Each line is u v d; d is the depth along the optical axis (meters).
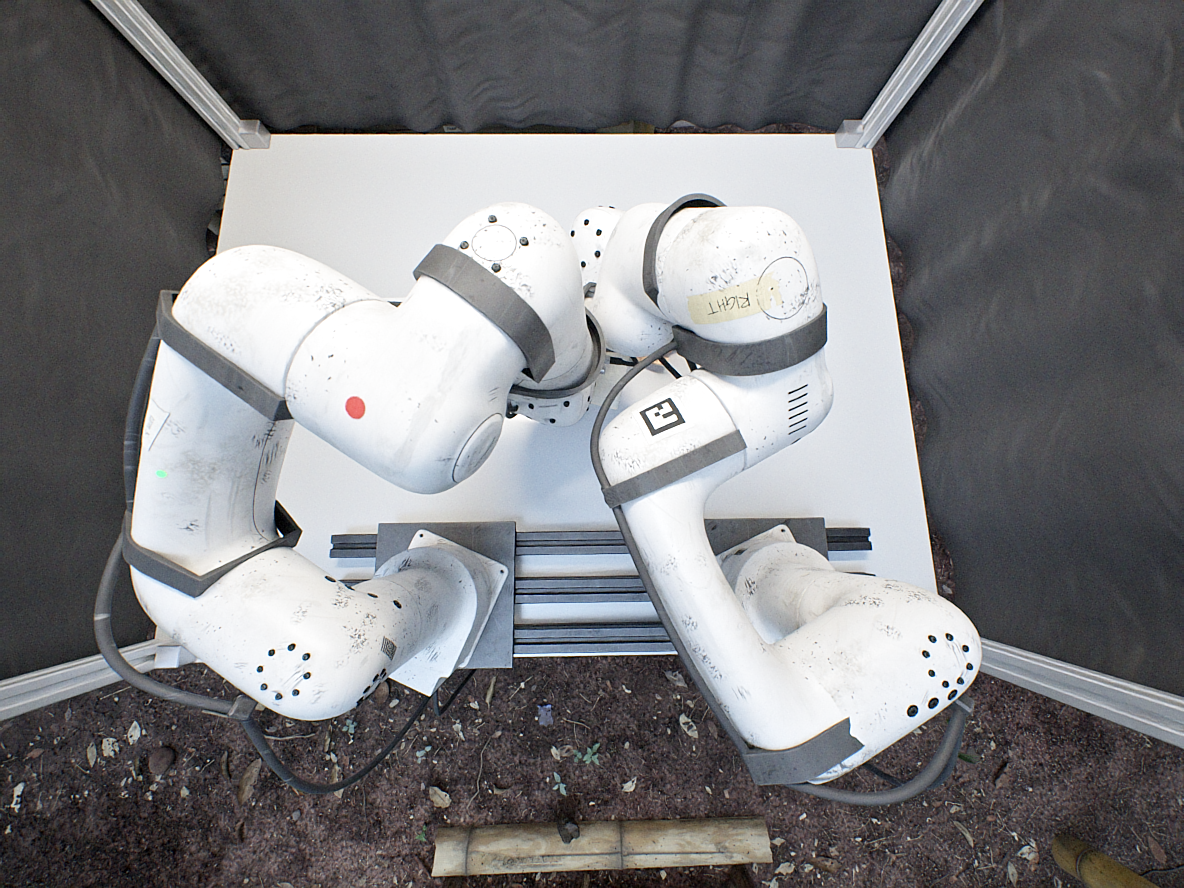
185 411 0.221
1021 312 0.470
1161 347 0.363
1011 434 0.482
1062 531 0.432
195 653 0.265
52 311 0.466
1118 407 0.387
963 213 0.558
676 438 0.261
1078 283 0.416
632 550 0.263
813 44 0.588
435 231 0.663
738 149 0.696
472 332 0.192
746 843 1.267
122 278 0.533
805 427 0.282
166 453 0.229
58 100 0.472
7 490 0.426
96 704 1.368
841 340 0.639
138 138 0.548
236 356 0.198
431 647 0.451
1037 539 0.460
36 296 0.453
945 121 0.575
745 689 0.252
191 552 0.262
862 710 0.254
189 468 0.238
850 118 0.678
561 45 0.580
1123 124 0.388
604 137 0.697
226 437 0.241
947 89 0.582
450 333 0.191
